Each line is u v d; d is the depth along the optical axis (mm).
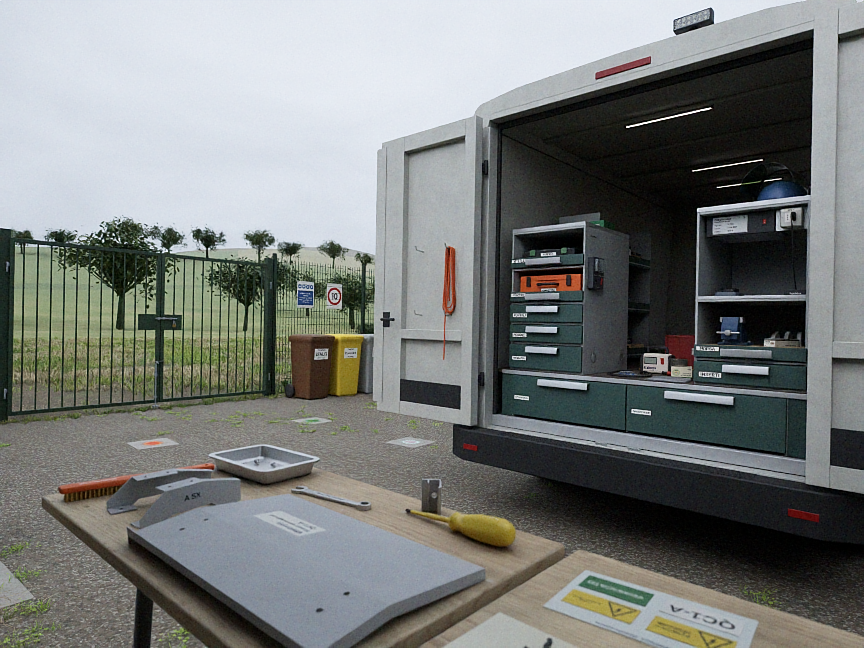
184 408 6866
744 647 527
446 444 5095
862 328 2059
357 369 8393
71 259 45372
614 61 2796
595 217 3747
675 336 3733
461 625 558
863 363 2056
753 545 2848
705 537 2945
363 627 519
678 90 2925
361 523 796
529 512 3287
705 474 2369
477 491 3681
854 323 2075
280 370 11219
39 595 2204
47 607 2112
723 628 559
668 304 5712
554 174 3914
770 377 2481
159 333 6846
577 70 2931
